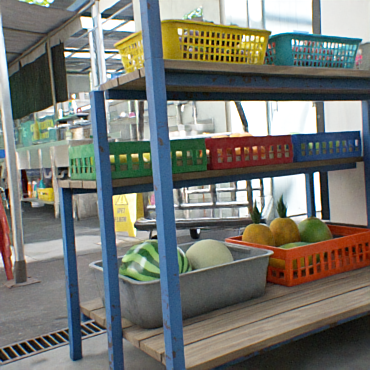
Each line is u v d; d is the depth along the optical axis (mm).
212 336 1163
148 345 1129
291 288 1503
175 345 977
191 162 1411
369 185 1826
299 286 1520
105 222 1208
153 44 949
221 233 3560
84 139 4949
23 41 7161
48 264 2911
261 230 1690
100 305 1466
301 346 1460
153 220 2332
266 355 1410
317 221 1845
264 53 1180
